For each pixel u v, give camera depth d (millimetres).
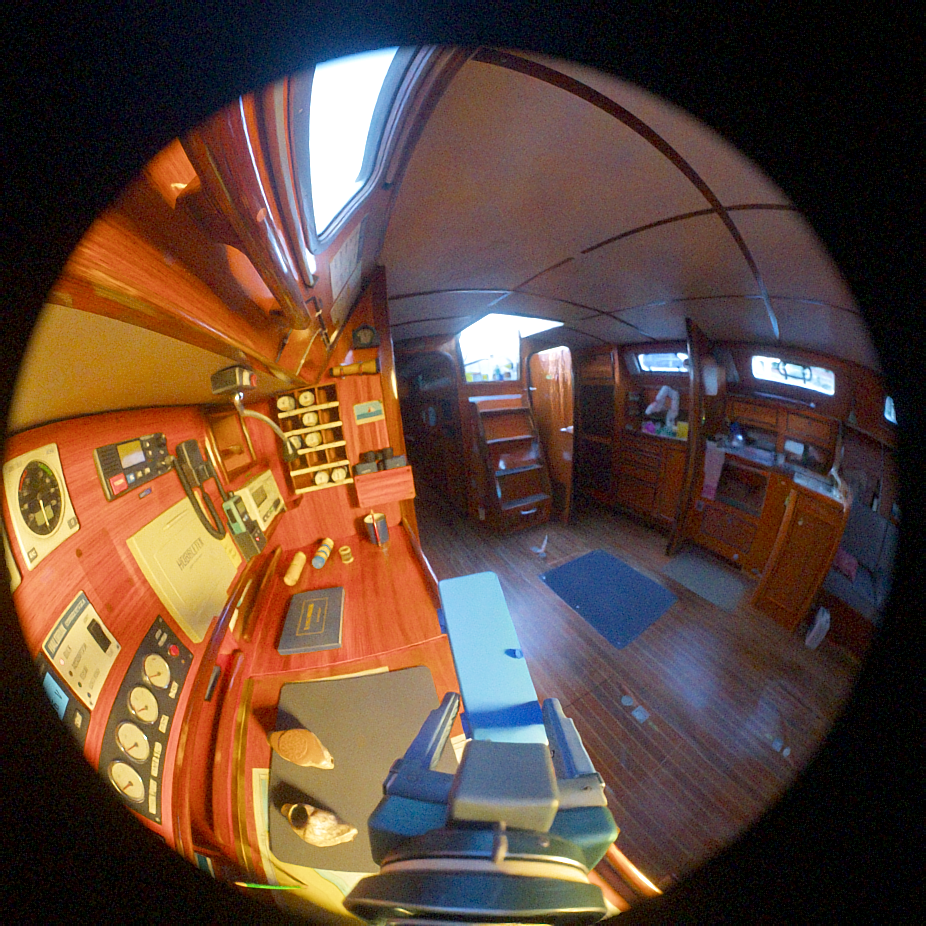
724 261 408
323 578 756
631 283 956
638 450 2331
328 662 464
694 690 747
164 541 242
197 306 117
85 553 96
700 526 1727
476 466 2587
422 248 681
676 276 720
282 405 673
